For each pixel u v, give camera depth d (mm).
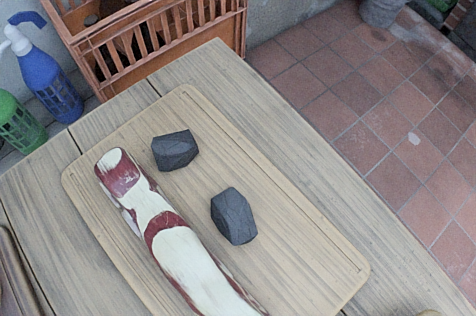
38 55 602
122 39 563
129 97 484
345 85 1427
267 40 1525
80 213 386
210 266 331
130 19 540
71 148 446
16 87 793
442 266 1096
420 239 1142
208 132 437
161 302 348
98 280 372
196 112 449
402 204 1200
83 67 540
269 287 357
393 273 384
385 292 374
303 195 405
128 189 370
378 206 422
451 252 1119
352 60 1493
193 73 504
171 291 352
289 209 396
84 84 854
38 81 630
